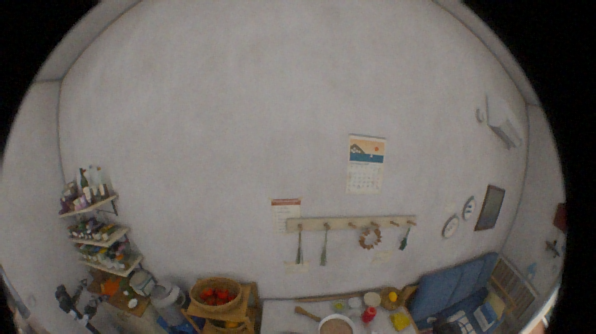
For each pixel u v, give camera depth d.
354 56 0.464
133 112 0.563
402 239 0.914
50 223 0.528
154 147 0.676
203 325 1.132
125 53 0.338
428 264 1.034
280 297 1.169
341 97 0.576
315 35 0.424
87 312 0.546
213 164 0.733
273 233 0.905
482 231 0.877
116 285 1.071
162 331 1.067
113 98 0.486
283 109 0.616
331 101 0.589
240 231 0.904
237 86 0.562
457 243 0.938
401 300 0.965
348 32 0.394
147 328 1.019
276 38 0.441
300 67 0.518
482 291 0.998
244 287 1.064
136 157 0.692
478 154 0.573
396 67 0.454
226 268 1.042
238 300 0.903
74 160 0.624
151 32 0.310
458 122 0.516
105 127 0.568
